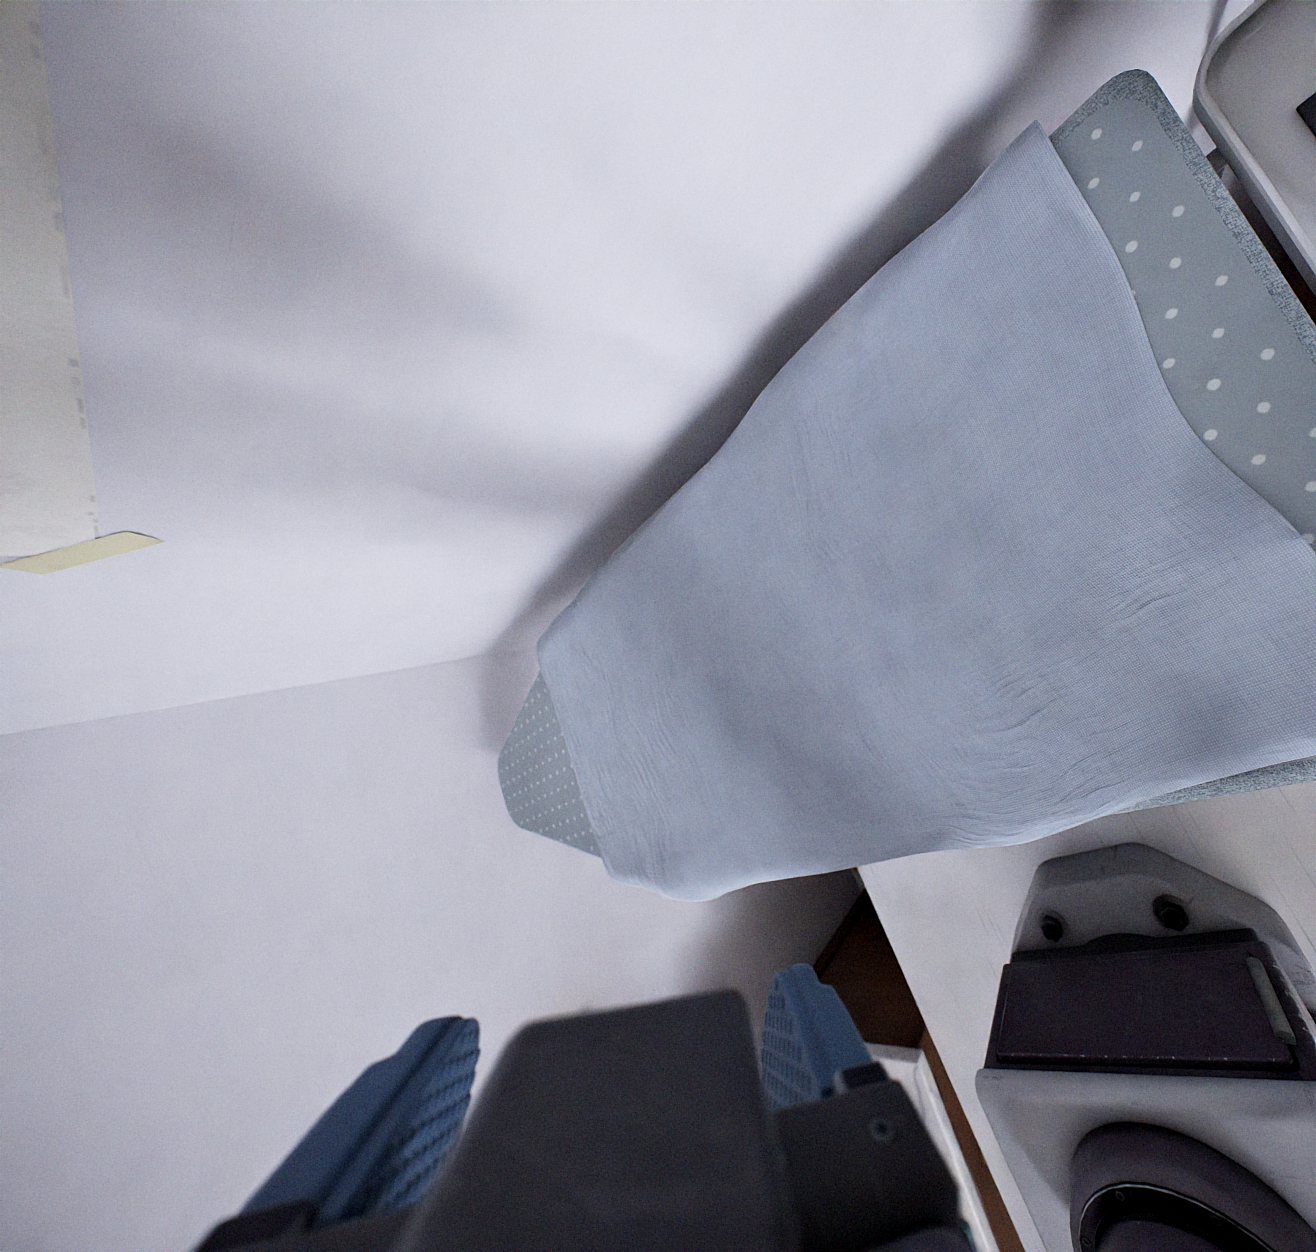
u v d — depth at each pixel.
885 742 0.302
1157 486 0.213
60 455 0.225
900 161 0.267
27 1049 0.364
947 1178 0.061
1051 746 0.247
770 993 0.123
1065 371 0.229
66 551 0.272
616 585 0.449
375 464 0.308
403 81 0.163
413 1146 0.075
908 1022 0.722
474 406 0.299
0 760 0.401
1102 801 0.234
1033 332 0.236
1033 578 0.245
